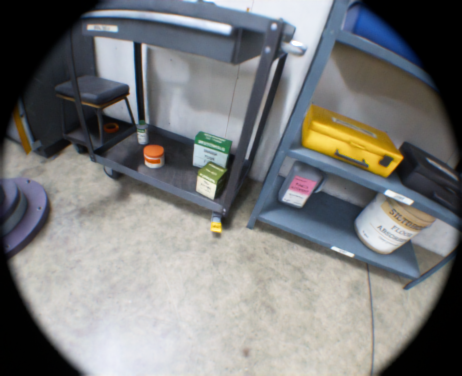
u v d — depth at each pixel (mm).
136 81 1135
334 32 485
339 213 1169
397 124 903
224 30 477
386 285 1010
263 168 1334
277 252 1041
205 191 1010
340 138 723
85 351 589
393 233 890
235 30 478
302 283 944
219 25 474
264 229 1131
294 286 926
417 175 705
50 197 990
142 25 546
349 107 941
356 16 469
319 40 783
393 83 804
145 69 1162
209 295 828
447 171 739
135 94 1297
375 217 949
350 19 552
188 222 1066
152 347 656
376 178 744
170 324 722
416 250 1244
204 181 971
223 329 746
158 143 1271
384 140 768
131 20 544
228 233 1066
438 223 1122
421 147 917
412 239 1269
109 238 912
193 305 788
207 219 1103
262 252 1024
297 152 753
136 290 782
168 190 994
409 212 798
